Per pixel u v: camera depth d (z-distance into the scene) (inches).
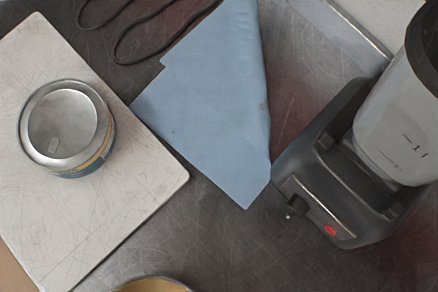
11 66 27.69
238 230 25.54
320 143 18.36
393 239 25.49
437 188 26.42
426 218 25.87
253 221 25.70
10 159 25.89
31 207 25.08
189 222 25.63
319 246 25.34
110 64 28.43
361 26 26.03
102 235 24.73
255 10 29.20
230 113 27.49
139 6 29.74
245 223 25.66
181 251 25.14
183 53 28.63
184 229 25.50
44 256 24.29
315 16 28.52
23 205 25.10
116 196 25.39
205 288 24.57
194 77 28.13
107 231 24.80
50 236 24.63
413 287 24.67
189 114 27.47
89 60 28.50
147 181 25.67
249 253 25.17
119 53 28.67
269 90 28.08
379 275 24.87
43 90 24.58
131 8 29.69
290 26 29.47
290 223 25.70
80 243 24.57
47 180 25.57
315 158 19.18
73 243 24.55
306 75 28.44
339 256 25.18
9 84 27.31
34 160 23.40
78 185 25.52
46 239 24.57
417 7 21.34
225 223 25.65
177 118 27.38
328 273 24.89
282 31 29.35
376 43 25.72
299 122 27.50
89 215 25.04
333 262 25.08
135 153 26.14
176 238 25.35
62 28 29.19
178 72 28.23
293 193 23.12
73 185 25.52
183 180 25.73
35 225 24.79
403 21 23.00
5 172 25.65
